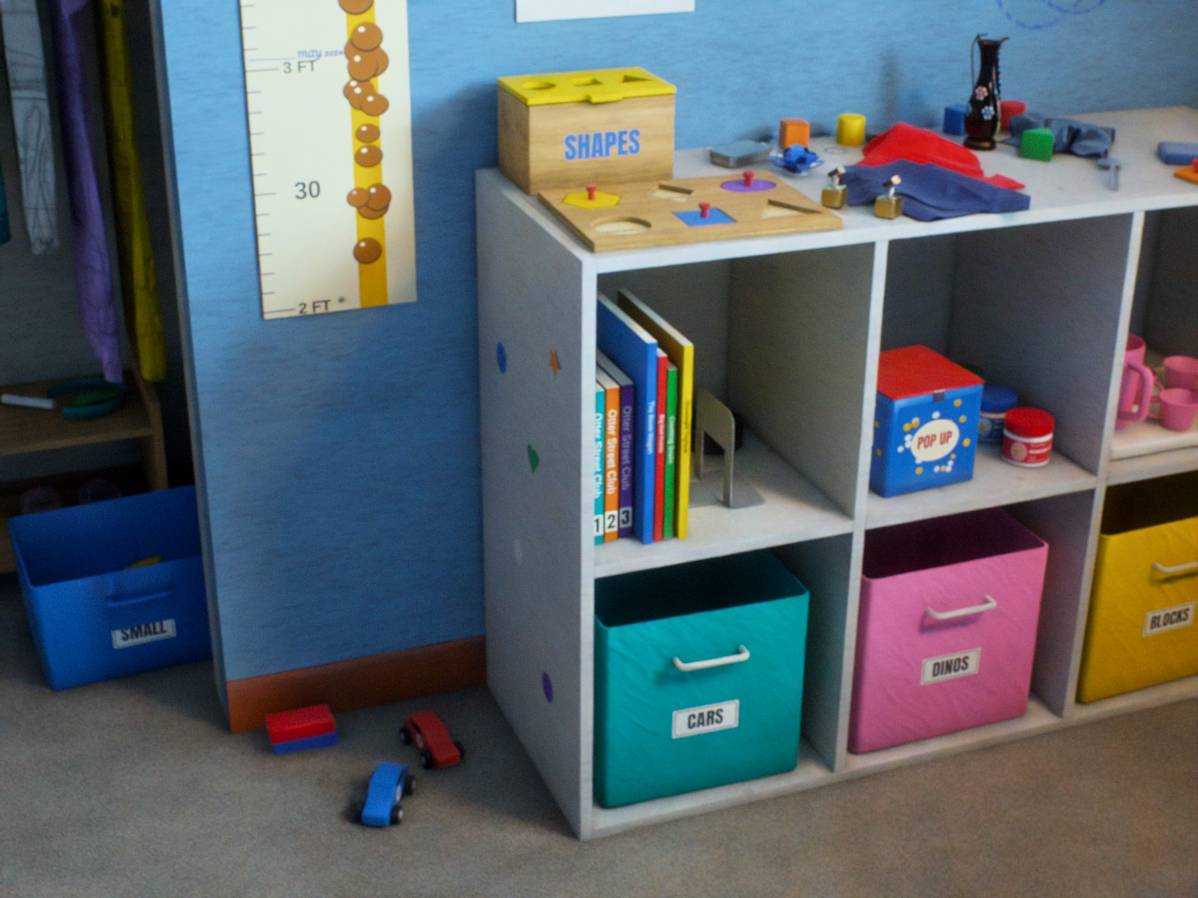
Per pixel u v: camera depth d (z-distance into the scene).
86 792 2.258
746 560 2.365
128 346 2.912
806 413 2.214
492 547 2.365
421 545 2.385
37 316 2.835
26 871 2.108
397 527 2.360
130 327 2.532
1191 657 2.491
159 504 2.680
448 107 2.149
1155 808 2.243
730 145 2.236
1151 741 2.384
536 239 1.991
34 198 2.310
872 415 2.078
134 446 2.986
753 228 1.930
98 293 2.403
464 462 2.357
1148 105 2.534
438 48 2.115
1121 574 2.365
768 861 2.141
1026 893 2.087
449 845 2.166
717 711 2.203
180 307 2.221
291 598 2.344
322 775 2.299
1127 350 2.390
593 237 1.890
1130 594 2.388
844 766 2.291
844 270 2.063
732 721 2.218
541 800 2.253
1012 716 2.402
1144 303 2.664
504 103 2.113
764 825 2.208
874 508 2.162
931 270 2.494
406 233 2.190
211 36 2.011
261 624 2.343
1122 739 2.388
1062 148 2.257
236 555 2.288
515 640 2.324
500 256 2.134
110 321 2.419
